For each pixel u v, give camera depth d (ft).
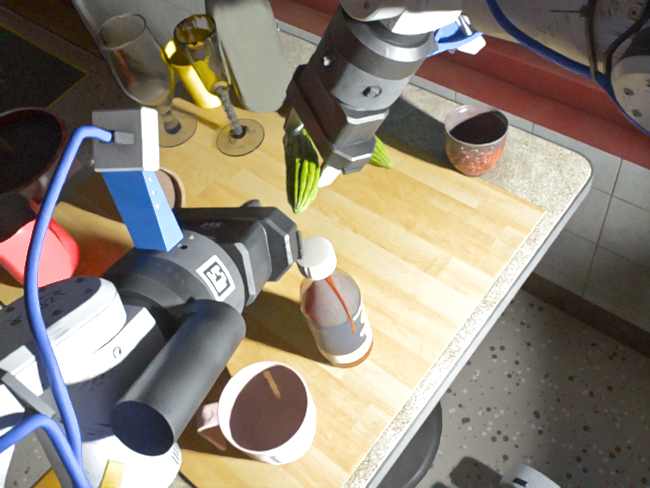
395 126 2.898
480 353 4.792
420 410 2.179
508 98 3.709
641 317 4.249
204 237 1.445
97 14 6.593
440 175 2.685
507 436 4.432
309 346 2.365
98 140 1.261
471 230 2.511
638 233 3.672
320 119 2.083
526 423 4.457
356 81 1.839
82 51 7.767
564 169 2.604
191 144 3.053
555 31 1.300
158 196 1.311
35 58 7.834
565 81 3.476
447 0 1.663
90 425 1.081
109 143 1.195
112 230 2.848
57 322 1.017
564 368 4.618
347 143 2.074
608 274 4.141
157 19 5.753
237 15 2.608
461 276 2.409
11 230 2.707
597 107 3.463
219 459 2.194
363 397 2.222
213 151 3.002
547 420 4.442
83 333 1.037
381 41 1.736
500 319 4.911
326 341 2.106
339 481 2.082
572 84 3.460
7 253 2.472
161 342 1.218
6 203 2.614
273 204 2.763
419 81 3.964
